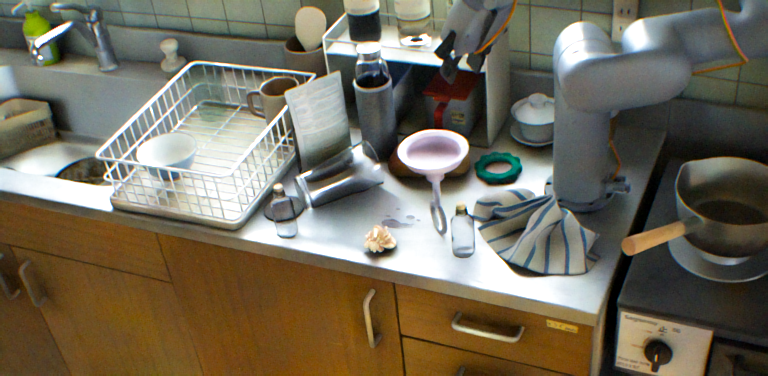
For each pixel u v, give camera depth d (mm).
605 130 1537
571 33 1447
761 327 1384
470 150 1793
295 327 1809
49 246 1978
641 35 1399
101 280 1982
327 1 1909
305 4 1936
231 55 2092
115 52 2234
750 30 1363
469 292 1530
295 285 1721
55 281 2065
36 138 2332
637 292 1467
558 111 1530
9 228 1996
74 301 2089
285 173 1801
